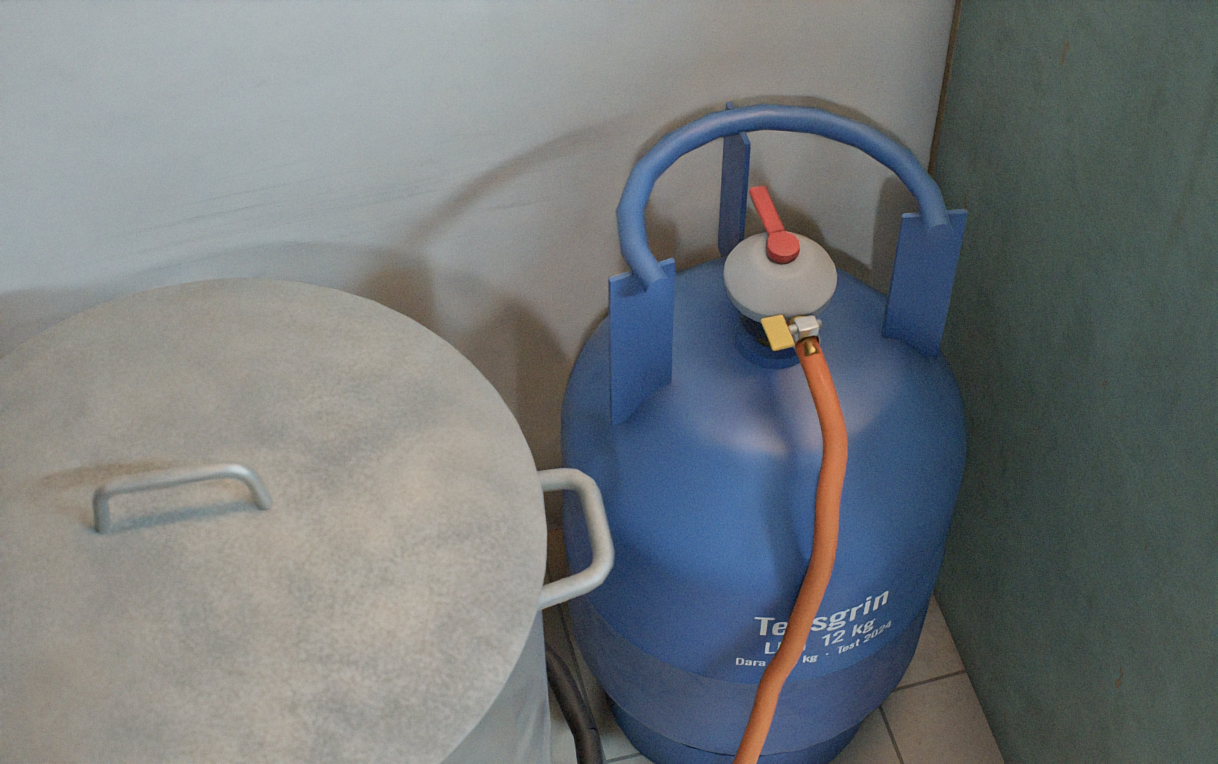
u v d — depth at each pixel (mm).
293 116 1203
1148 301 1080
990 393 1387
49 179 1180
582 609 1379
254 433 958
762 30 1260
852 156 1389
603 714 1552
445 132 1254
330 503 930
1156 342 1081
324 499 932
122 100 1147
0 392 993
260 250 1293
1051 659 1364
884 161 1171
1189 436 1060
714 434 1186
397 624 893
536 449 1572
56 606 887
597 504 1005
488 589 915
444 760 881
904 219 1144
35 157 1161
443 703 875
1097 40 1069
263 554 908
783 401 1195
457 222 1328
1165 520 1117
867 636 1289
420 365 1008
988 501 1440
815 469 1180
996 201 1293
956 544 1540
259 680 865
